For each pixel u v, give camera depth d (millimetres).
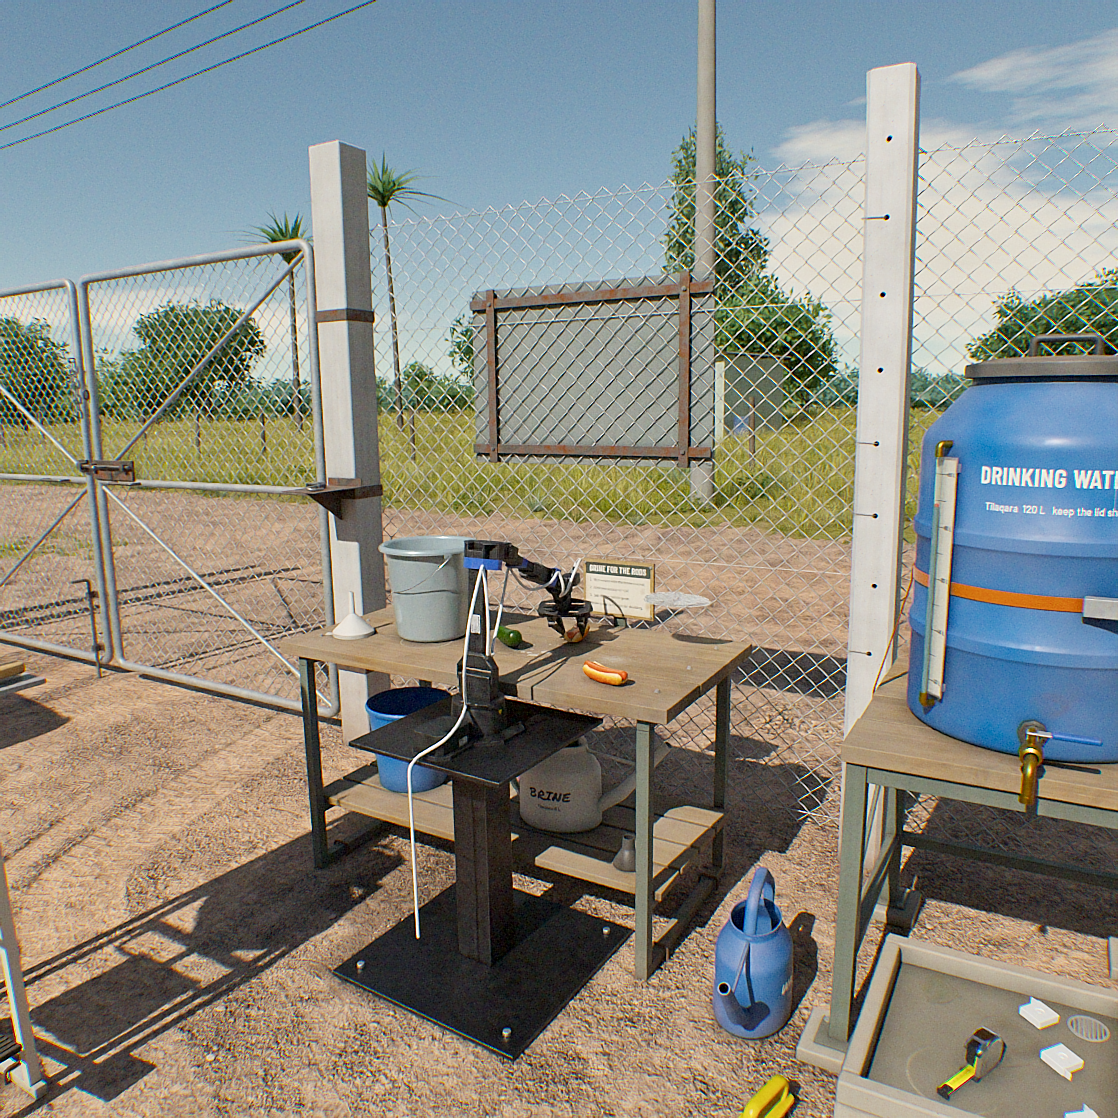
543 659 2264
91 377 4096
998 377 1615
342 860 2617
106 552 4247
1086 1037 1541
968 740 1648
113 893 2433
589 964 2089
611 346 2815
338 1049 1832
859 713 2457
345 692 3469
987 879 2443
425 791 2586
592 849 2236
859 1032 1522
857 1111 1405
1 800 3022
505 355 3022
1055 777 1502
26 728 3716
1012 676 1570
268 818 2889
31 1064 1682
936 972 1745
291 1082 1738
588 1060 1795
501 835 2076
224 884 2483
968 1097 1419
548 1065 1782
